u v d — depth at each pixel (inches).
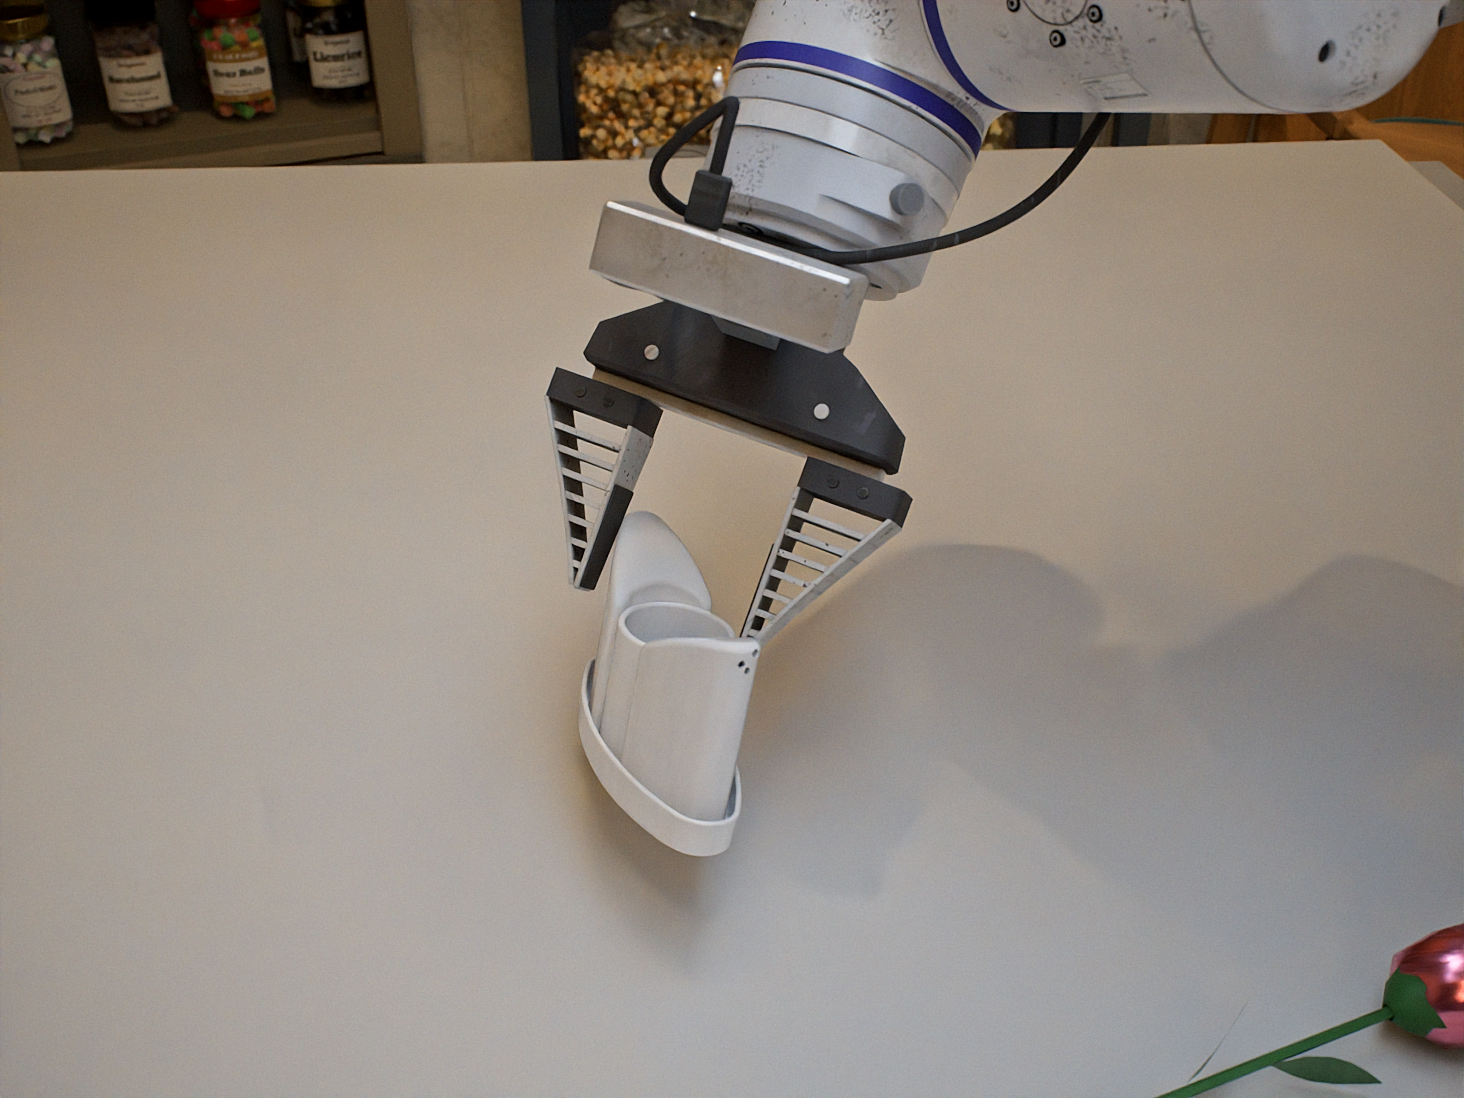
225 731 28.34
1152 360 40.32
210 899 24.86
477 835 25.97
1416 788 26.61
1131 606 31.18
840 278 20.28
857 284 20.52
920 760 27.38
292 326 42.84
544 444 37.10
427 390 39.53
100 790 27.06
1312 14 17.62
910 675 29.41
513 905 24.63
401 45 70.00
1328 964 23.41
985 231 22.24
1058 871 25.08
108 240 48.24
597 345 23.94
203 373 40.50
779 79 22.63
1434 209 48.70
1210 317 42.44
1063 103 21.33
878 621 30.88
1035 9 19.98
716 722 21.71
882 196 22.29
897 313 42.99
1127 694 28.84
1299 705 28.51
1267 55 17.96
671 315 23.67
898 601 31.45
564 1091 21.69
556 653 30.16
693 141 69.72
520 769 27.34
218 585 32.30
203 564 32.97
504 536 33.71
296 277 45.67
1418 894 24.58
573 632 30.72
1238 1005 22.79
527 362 40.79
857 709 28.59
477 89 83.88
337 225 49.07
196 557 33.20
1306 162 52.46
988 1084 21.69
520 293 44.50
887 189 22.29
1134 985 23.12
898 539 33.38
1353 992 22.97
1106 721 28.20
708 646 21.46
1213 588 31.67
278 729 28.36
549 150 72.19
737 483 35.44
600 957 23.71
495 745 27.89
